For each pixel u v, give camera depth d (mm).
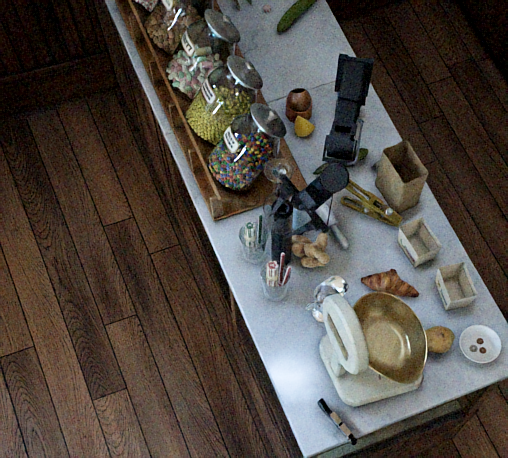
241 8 2326
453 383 1872
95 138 3214
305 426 1815
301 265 1989
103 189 3118
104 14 2649
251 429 2737
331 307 1572
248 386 2732
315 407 1835
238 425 2741
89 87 3262
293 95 2105
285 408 1832
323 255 1898
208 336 2876
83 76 3198
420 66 3427
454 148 3259
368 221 2050
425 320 1938
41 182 3119
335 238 2025
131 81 2630
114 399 2765
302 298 1951
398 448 2347
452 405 2310
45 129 3221
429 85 3387
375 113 2192
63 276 2955
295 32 2298
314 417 1825
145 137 3058
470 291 1922
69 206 3080
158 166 2863
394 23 3518
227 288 2446
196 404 2767
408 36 3491
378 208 2004
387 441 2261
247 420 2750
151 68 2129
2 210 3060
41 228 3035
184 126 2136
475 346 1901
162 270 2981
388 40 3479
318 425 1817
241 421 2747
